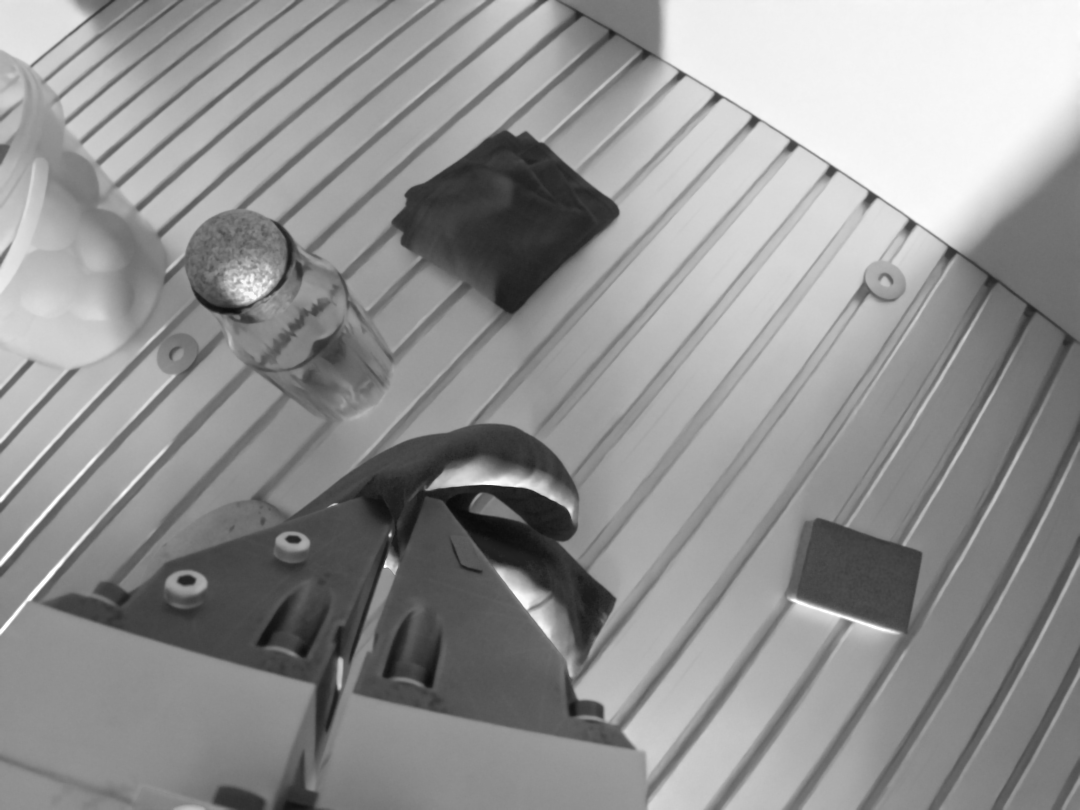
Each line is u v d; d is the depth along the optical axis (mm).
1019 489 433
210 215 513
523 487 218
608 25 573
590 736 85
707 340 472
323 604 98
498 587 115
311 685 78
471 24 580
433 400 458
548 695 91
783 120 523
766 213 508
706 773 377
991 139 401
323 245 501
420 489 142
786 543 424
